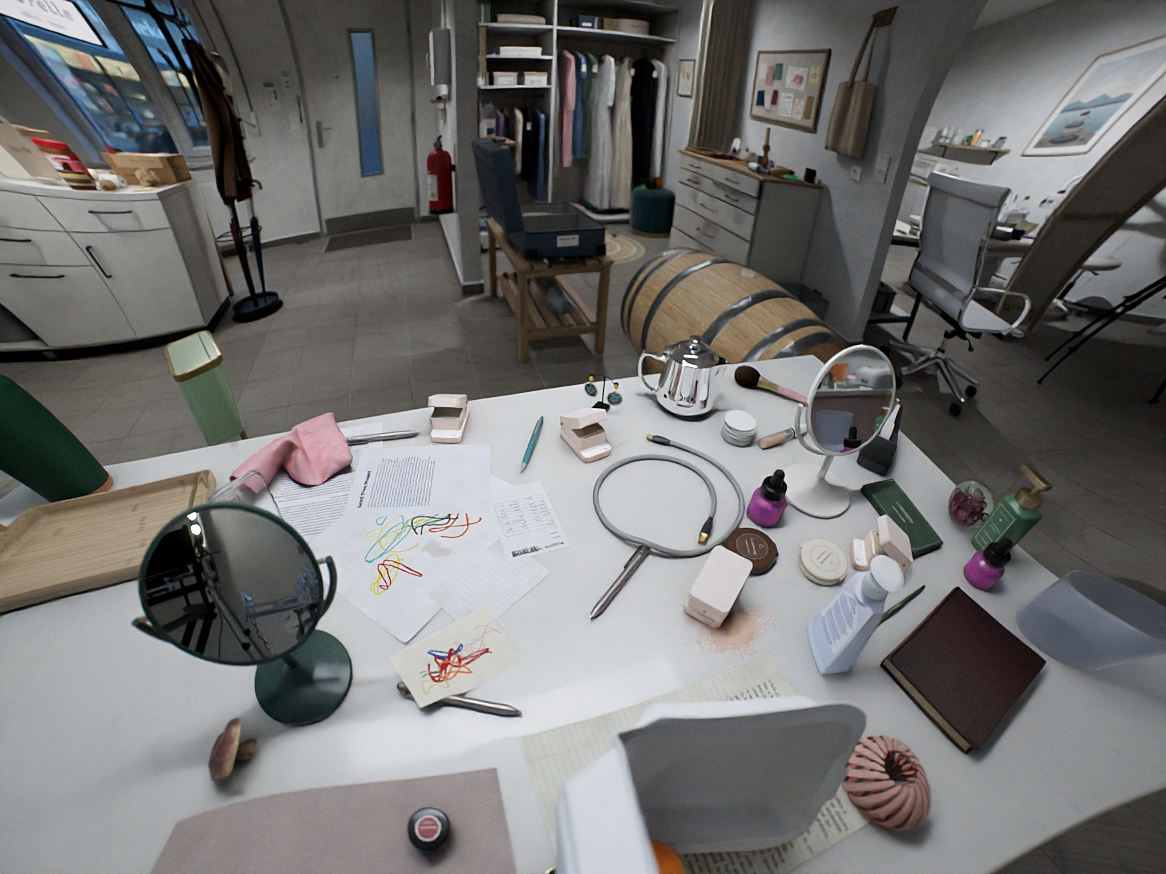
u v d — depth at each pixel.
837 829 0.367
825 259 2.789
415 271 3.439
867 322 2.808
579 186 4.779
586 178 4.565
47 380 2.225
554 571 0.612
